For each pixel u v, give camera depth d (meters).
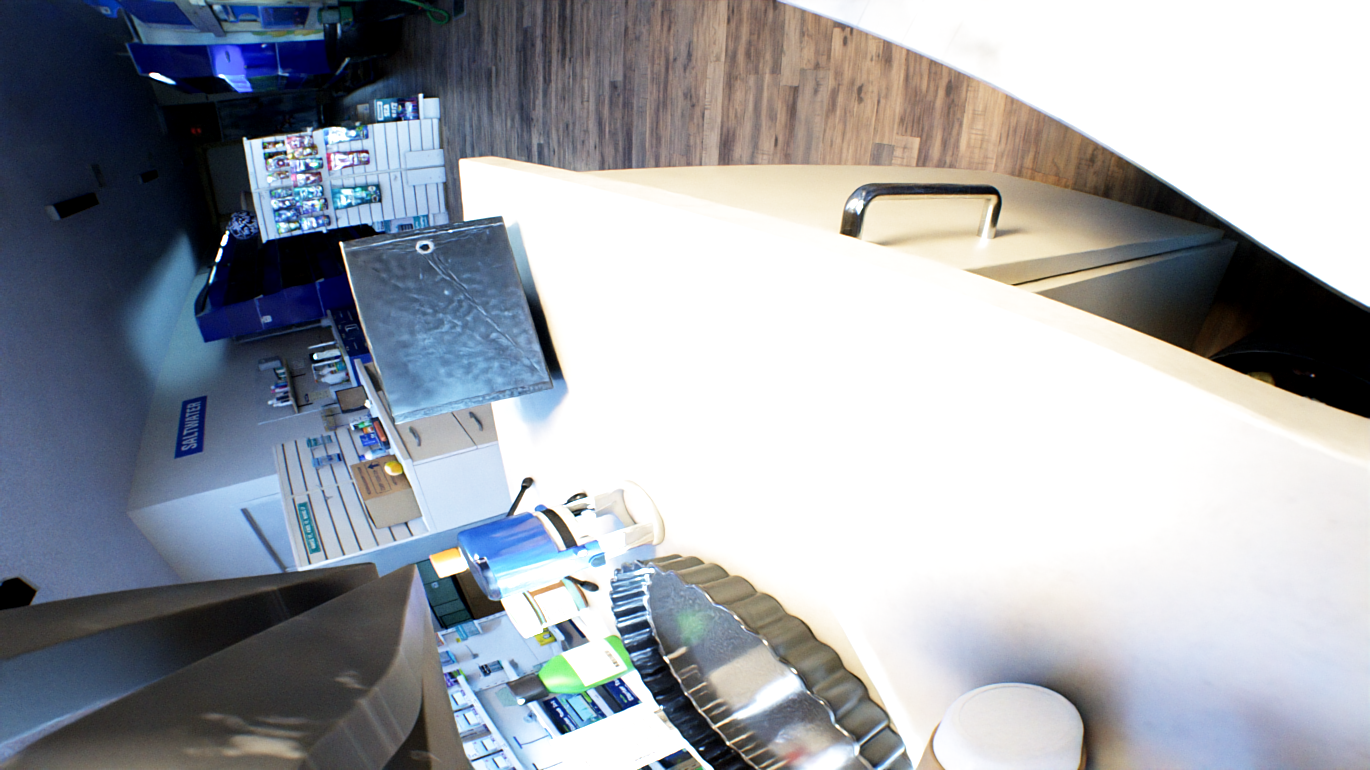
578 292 0.362
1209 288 0.660
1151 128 0.135
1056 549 0.155
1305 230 0.113
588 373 0.390
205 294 5.243
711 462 0.301
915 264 0.188
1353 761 0.099
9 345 2.342
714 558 0.334
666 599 0.413
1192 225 0.605
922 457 0.189
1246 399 0.108
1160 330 0.563
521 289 0.402
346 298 5.313
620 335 0.335
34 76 3.430
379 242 0.363
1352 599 0.092
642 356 0.323
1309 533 0.096
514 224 0.415
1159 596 0.128
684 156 1.672
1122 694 0.141
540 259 0.395
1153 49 0.125
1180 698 0.126
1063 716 0.144
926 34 0.179
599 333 0.357
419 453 2.289
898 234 0.336
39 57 3.599
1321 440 0.092
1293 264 0.118
